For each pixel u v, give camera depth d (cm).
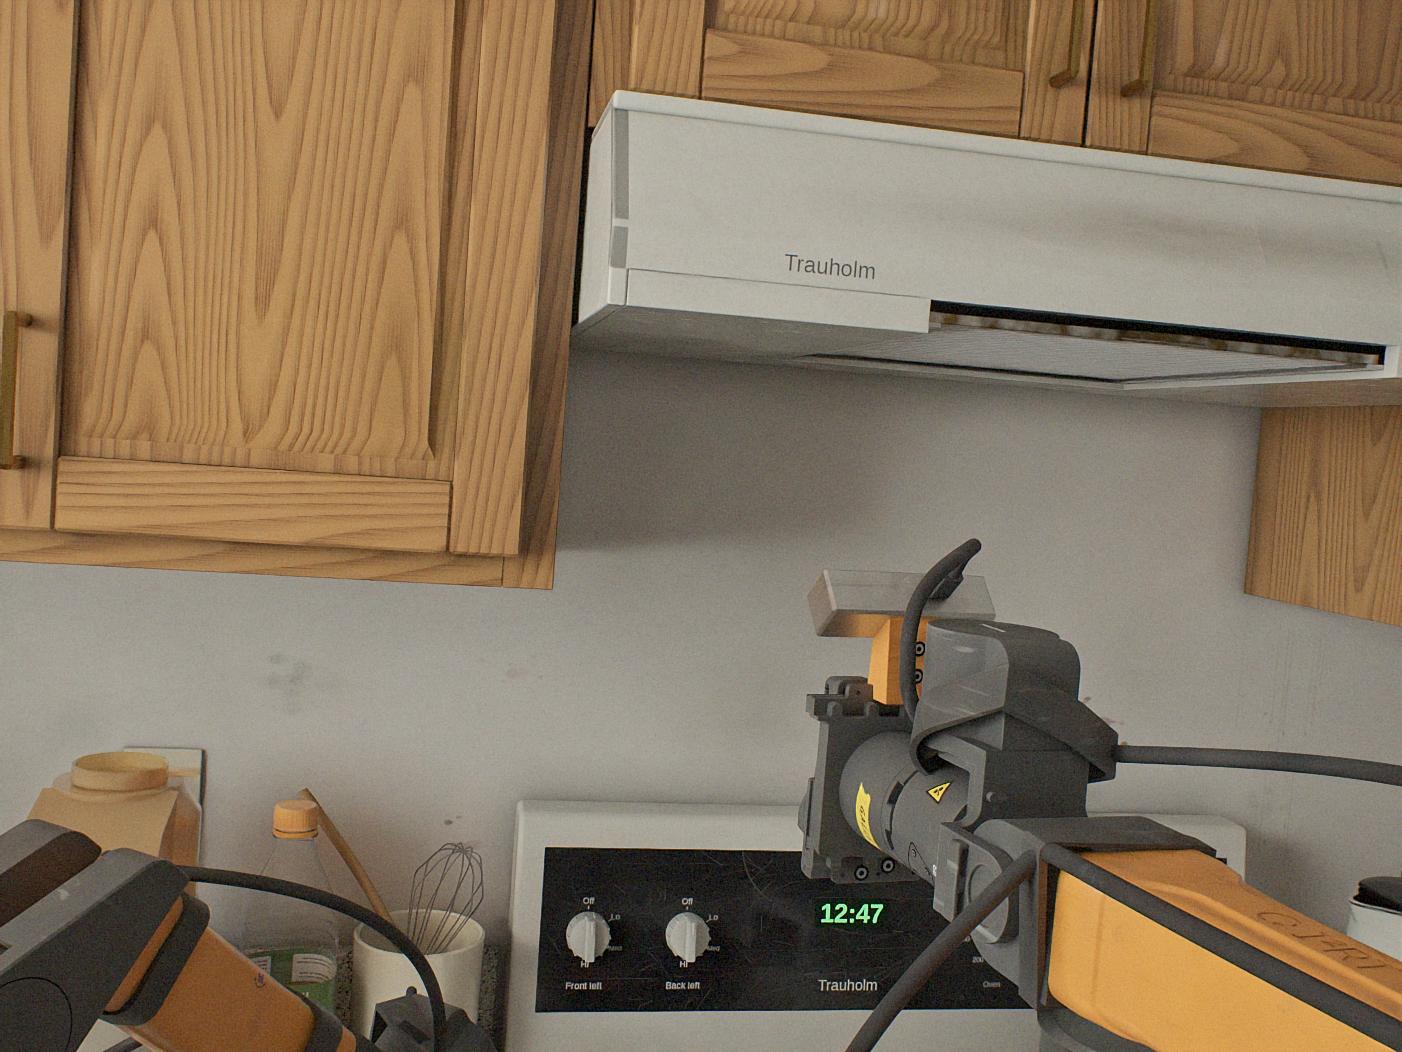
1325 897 150.8
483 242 96.5
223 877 66.5
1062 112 104.0
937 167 89.9
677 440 133.3
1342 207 96.1
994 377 128.2
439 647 130.4
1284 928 41.8
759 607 136.1
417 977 115.9
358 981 118.1
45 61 90.3
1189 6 105.6
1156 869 47.1
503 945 133.7
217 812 127.6
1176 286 90.0
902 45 102.0
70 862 61.6
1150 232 91.3
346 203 94.8
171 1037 62.8
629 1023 128.0
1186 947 43.1
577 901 127.2
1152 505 143.3
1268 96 108.0
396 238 95.6
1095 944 46.5
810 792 68.1
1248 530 145.7
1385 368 94.6
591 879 127.5
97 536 95.1
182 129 92.4
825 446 136.1
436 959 116.3
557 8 96.5
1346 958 39.7
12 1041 53.1
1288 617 147.3
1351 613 128.4
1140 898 40.9
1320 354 94.0
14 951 53.5
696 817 130.1
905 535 138.4
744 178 86.2
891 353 118.4
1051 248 88.9
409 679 130.1
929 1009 133.7
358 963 118.1
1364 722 150.1
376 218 95.2
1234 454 144.7
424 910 126.9
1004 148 91.2
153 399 93.3
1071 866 45.2
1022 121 103.6
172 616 125.6
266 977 67.7
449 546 97.9
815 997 131.5
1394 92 109.5
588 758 133.9
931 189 89.0
